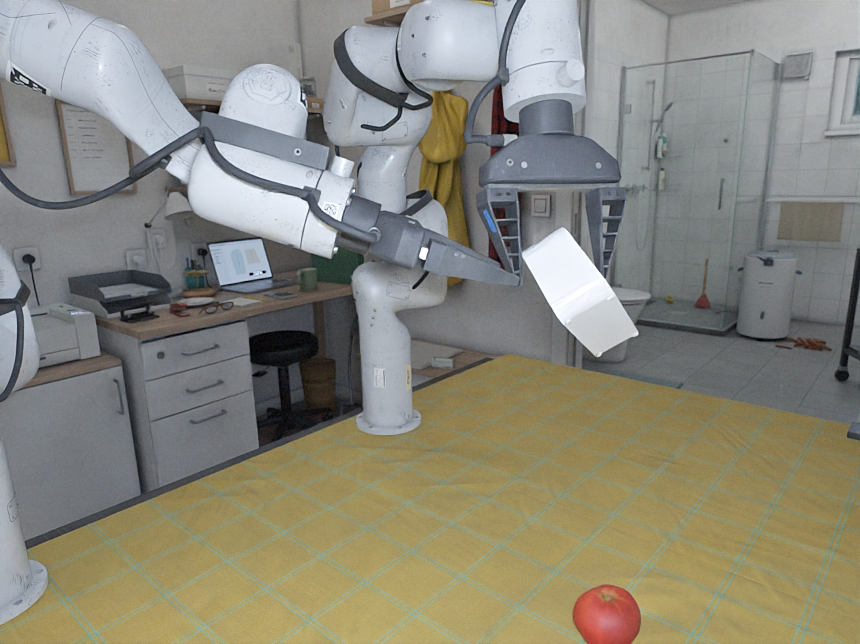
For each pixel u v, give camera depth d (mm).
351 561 748
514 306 2562
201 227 2830
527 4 527
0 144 2188
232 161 502
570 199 2284
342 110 861
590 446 1046
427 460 1008
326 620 649
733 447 1030
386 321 1072
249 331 3111
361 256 2769
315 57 3046
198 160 500
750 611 648
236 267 2825
